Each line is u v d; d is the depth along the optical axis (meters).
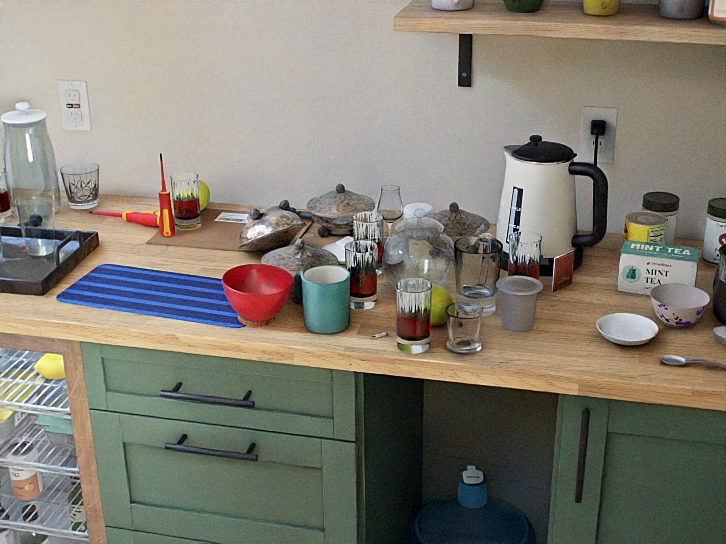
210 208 2.345
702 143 2.094
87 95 2.364
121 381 1.903
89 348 1.881
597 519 1.776
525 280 1.807
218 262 2.072
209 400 1.810
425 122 2.211
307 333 1.795
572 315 1.846
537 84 2.125
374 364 1.731
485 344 1.752
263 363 1.807
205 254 2.109
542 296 1.917
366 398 1.834
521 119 2.161
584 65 2.088
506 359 1.705
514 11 1.939
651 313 1.850
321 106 2.250
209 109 2.313
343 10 2.157
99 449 1.968
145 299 1.916
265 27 2.210
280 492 1.919
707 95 2.055
